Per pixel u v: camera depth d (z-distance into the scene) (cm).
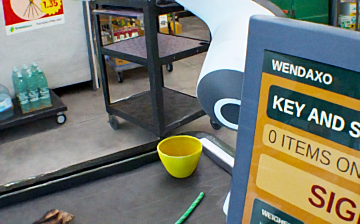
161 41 292.5
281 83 32.1
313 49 29.3
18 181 87.0
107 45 293.4
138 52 267.5
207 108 43.0
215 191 85.1
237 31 43.7
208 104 42.3
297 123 31.5
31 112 312.5
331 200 30.0
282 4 505.0
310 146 30.9
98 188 88.2
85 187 88.7
